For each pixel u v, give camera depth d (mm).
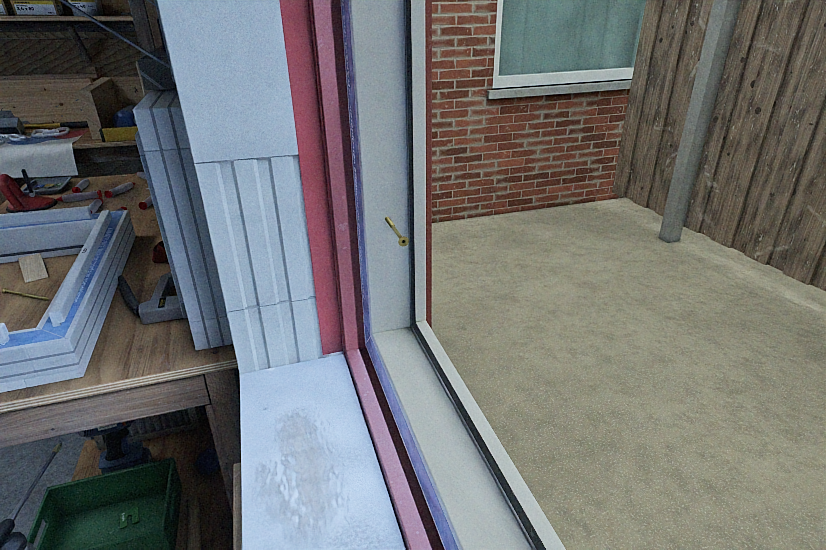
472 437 520
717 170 3103
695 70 3126
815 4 2478
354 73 535
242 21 551
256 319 714
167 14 530
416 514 517
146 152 719
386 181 593
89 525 1393
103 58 2562
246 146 606
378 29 519
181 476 1544
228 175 619
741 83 2880
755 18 2736
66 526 1393
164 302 964
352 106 570
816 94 2505
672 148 3378
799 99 2581
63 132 2297
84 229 1218
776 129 2731
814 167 2580
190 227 780
